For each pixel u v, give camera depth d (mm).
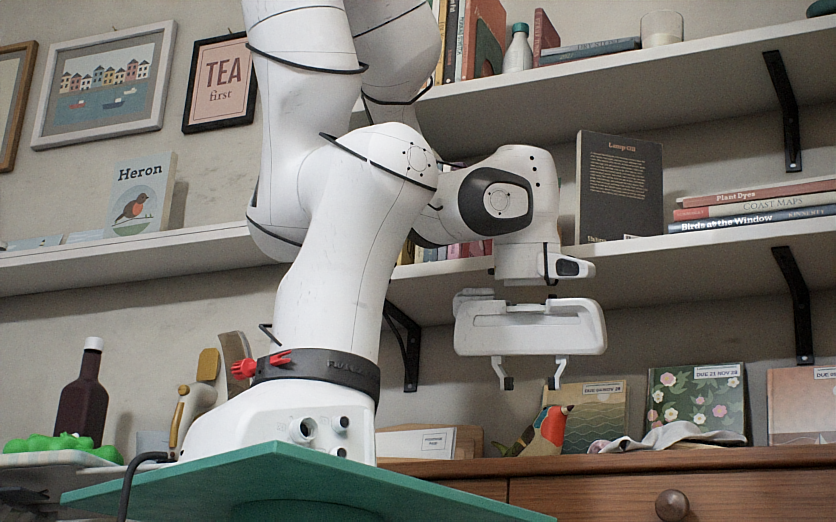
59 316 2386
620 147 1882
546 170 1669
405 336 2064
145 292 2324
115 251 2222
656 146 1899
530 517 1201
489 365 1982
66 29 2688
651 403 1823
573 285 1854
